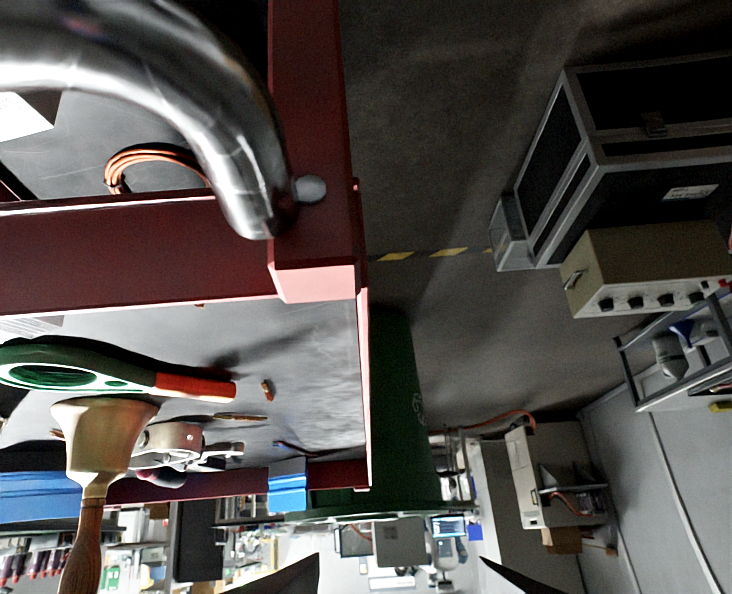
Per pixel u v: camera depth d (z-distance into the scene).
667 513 3.504
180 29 0.092
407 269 2.000
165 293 0.166
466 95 1.222
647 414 3.604
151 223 0.179
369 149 1.364
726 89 1.111
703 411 3.044
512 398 4.143
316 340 0.320
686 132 1.064
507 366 3.310
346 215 0.145
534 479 4.491
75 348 0.300
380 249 1.844
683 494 3.311
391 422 2.061
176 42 0.092
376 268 1.975
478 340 2.818
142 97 0.096
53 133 0.577
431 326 2.580
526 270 2.079
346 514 1.862
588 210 1.182
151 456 0.560
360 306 0.179
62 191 0.668
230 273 0.169
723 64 1.142
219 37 0.099
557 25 1.069
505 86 1.206
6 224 0.181
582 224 1.235
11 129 0.503
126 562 10.971
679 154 1.040
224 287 0.166
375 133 1.312
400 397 2.140
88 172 0.639
